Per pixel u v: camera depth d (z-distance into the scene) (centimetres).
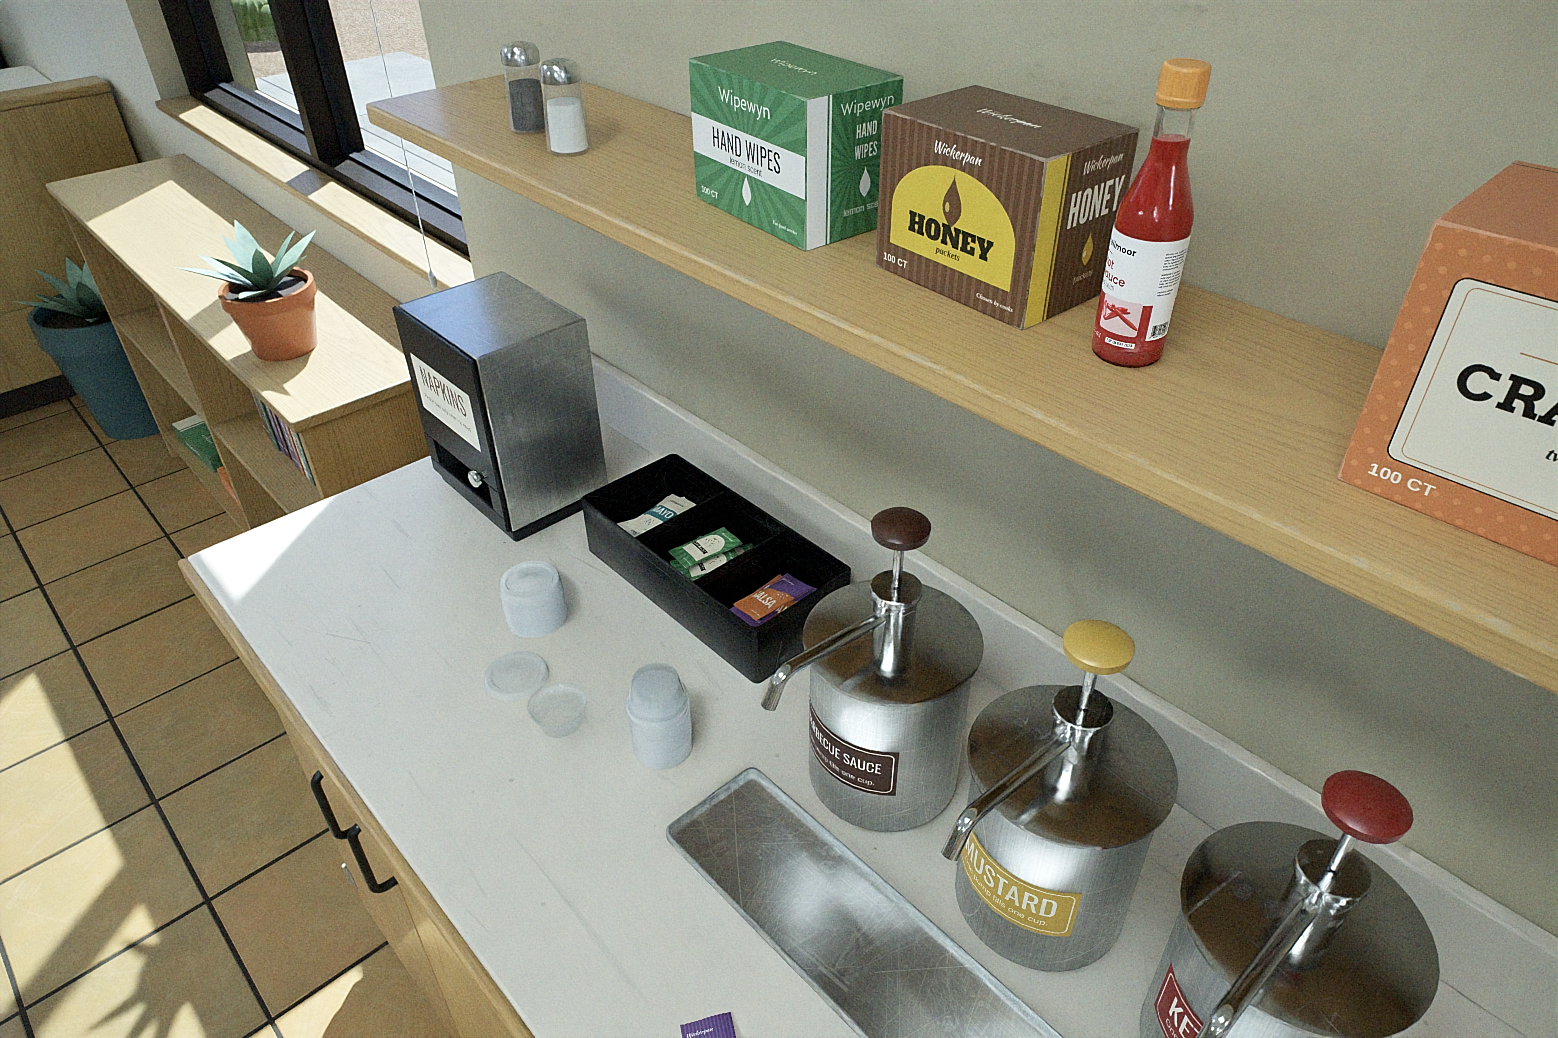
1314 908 66.5
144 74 281.0
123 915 192.5
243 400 243.5
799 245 84.6
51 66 371.7
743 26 103.1
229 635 122.1
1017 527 103.9
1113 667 72.1
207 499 298.0
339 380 182.0
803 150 79.5
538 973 87.9
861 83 80.2
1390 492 56.0
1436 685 77.7
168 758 222.1
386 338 194.6
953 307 75.9
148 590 266.3
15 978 183.0
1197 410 64.0
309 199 217.4
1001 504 104.2
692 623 119.2
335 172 225.5
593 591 127.1
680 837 98.1
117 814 210.7
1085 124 71.2
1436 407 52.5
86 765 220.9
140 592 265.8
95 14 293.4
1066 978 87.0
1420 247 66.1
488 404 122.3
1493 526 53.0
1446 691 77.3
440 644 120.0
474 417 124.5
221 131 255.3
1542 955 78.4
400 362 187.0
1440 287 50.0
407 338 130.4
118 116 316.6
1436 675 77.4
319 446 177.2
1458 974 84.8
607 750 107.1
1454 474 53.2
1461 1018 83.9
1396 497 55.9
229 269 187.4
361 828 103.0
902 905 91.9
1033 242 68.8
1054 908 81.4
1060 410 64.2
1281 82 68.2
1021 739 82.8
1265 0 66.8
